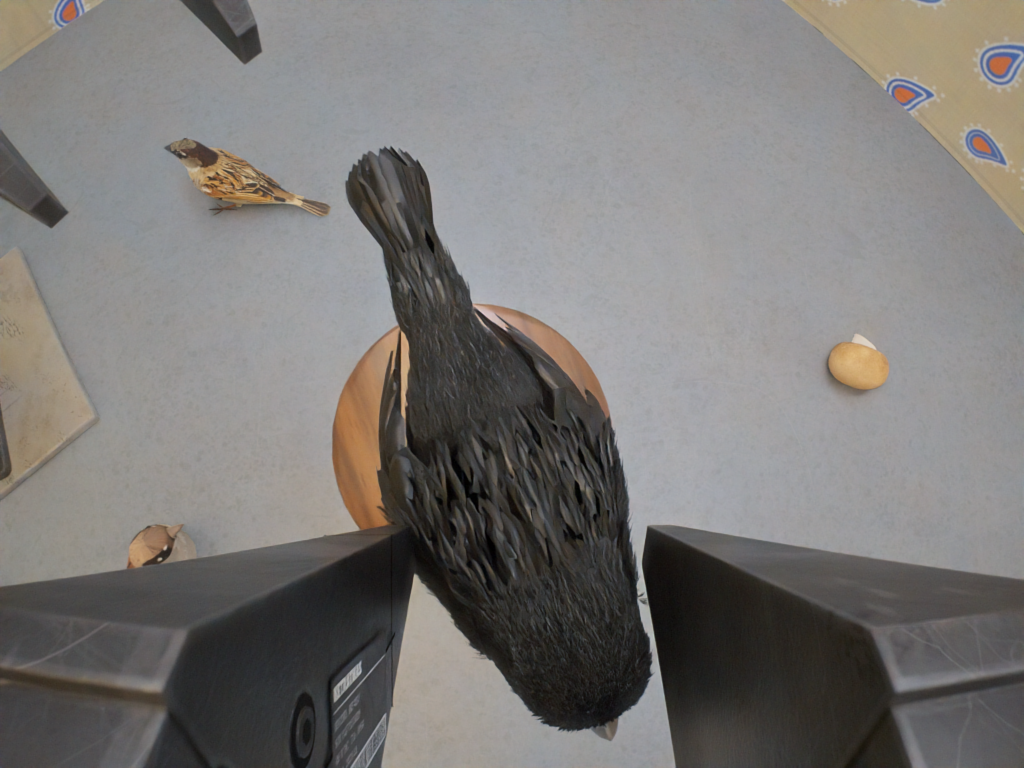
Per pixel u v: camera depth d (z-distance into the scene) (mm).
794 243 576
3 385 526
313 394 535
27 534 499
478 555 119
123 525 503
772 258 571
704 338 550
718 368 542
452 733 463
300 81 626
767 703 59
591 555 115
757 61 637
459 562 120
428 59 633
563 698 107
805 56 642
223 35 128
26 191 109
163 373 540
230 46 130
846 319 556
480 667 477
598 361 544
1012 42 473
